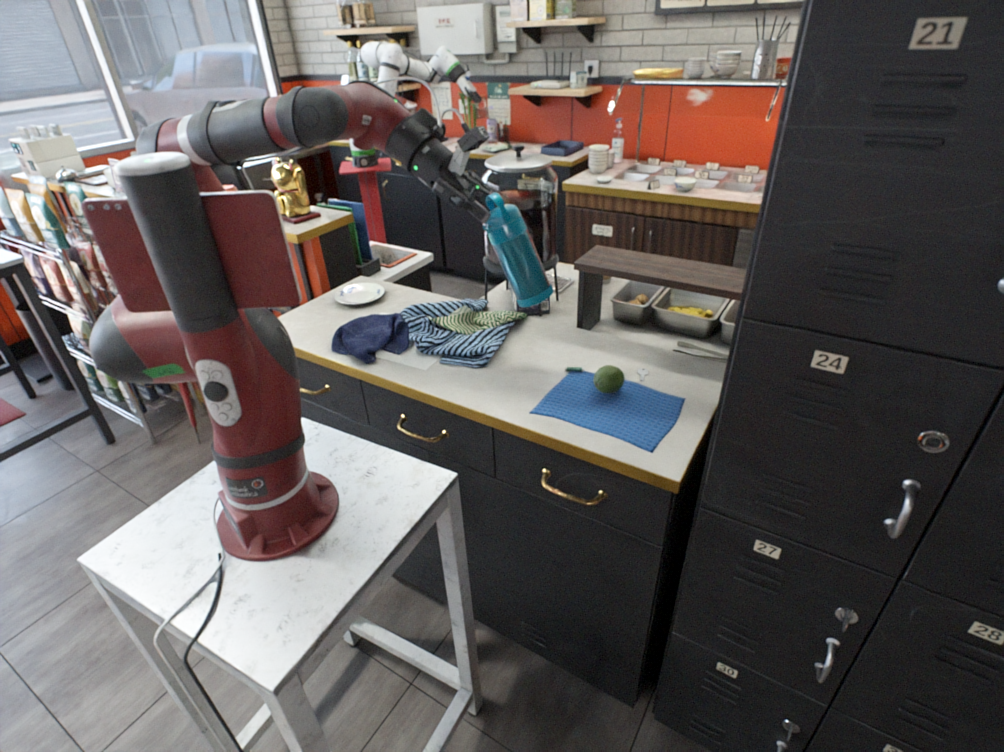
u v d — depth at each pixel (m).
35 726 1.541
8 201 2.239
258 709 1.555
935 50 0.559
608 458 1.044
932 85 0.573
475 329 1.477
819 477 0.853
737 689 1.187
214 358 0.771
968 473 0.735
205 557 0.919
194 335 0.752
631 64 3.090
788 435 0.847
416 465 1.087
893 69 0.583
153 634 1.048
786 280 0.742
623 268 1.368
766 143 2.924
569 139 3.488
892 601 0.888
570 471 1.132
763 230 0.727
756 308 0.781
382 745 1.463
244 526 0.897
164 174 0.647
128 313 0.844
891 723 1.009
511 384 1.263
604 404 1.183
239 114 0.924
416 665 1.526
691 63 2.628
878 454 0.787
